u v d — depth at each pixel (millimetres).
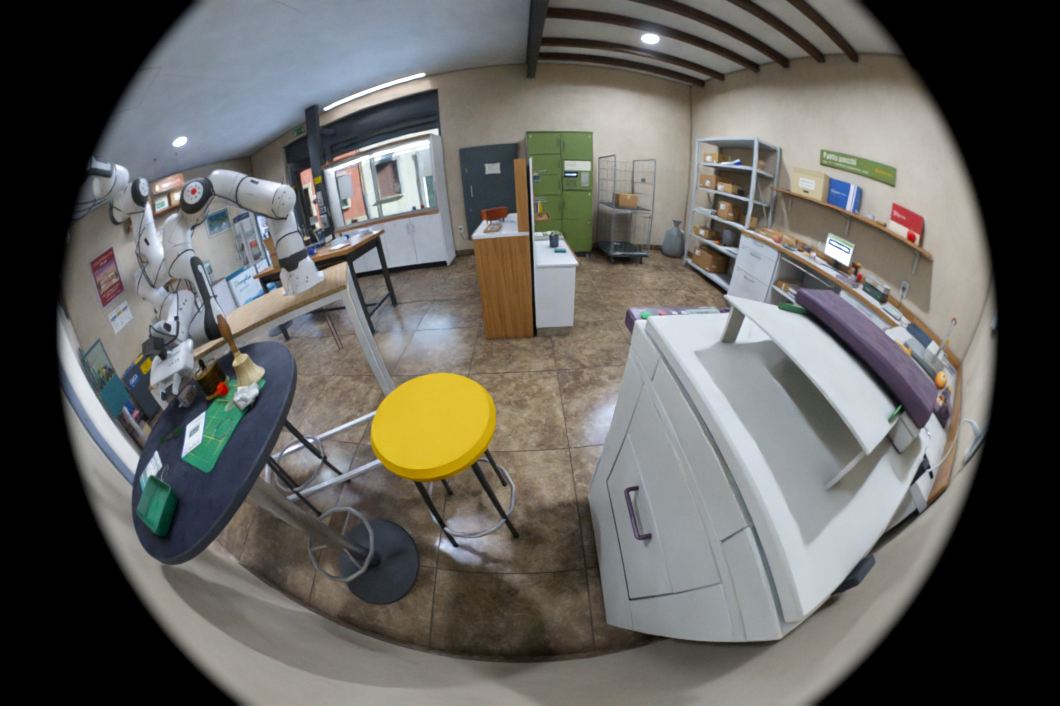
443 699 141
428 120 3278
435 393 659
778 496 167
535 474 1194
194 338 348
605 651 443
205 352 443
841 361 226
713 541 225
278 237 604
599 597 672
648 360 487
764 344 388
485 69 2628
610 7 1112
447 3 1019
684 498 320
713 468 264
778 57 811
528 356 1980
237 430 256
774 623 69
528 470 1215
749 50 1022
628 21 1252
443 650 471
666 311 623
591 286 2988
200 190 269
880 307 673
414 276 3626
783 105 1225
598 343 2071
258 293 3211
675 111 2907
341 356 2062
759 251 1872
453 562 820
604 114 3058
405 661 296
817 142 1047
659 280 3115
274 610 233
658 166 3479
